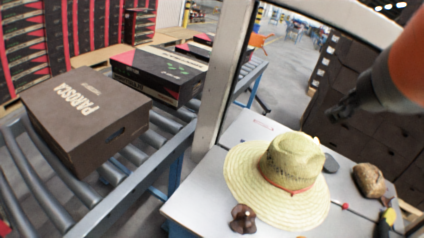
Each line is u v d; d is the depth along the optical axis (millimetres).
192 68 866
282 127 881
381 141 1460
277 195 529
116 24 2905
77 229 363
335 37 2844
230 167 612
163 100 798
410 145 1306
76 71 652
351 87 1410
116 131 511
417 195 1418
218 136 667
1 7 918
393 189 696
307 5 338
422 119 1152
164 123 736
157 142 649
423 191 1362
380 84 206
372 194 599
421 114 1144
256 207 513
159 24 4616
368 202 608
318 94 1970
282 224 485
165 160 624
